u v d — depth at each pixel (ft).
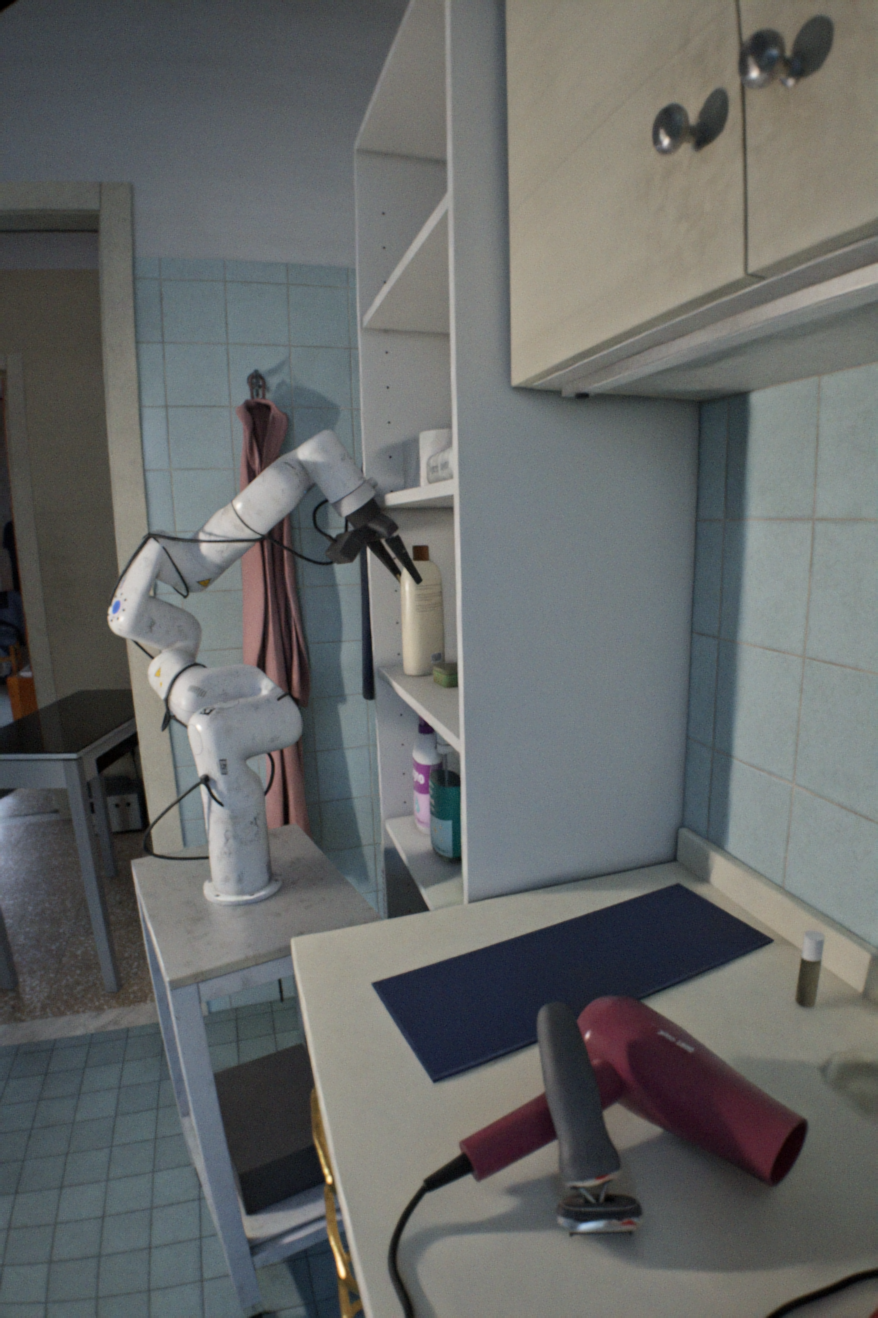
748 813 2.888
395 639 4.636
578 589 2.907
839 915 2.448
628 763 3.161
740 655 2.856
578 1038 1.720
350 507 3.886
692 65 1.433
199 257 5.228
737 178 1.366
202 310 5.304
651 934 2.692
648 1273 1.384
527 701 2.925
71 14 4.446
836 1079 1.918
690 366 2.244
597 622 2.968
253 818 3.598
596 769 3.108
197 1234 4.160
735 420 2.750
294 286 5.501
